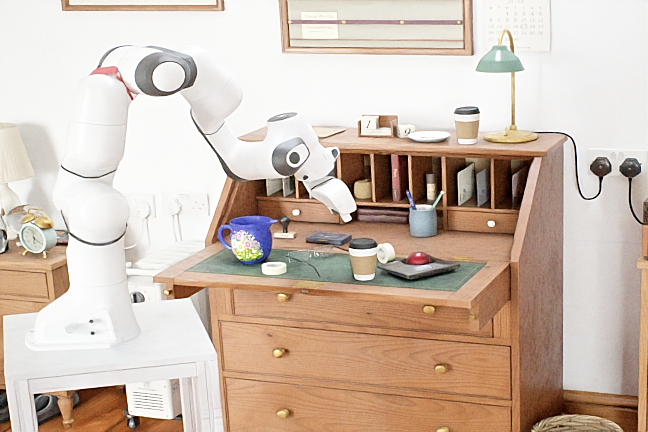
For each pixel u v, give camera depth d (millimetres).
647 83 3488
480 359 3374
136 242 4194
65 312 2733
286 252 3430
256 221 3382
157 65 2613
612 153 3564
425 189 3693
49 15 4046
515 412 3384
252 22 3822
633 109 3522
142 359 2653
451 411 3449
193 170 4041
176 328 2833
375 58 3727
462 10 3585
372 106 3775
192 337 2773
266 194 3780
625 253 3653
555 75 3566
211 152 4001
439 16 3611
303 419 3614
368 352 3479
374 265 3160
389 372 3476
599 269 3693
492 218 3535
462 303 2999
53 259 3897
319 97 3823
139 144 4078
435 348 3408
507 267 3251
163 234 4150
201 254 3441
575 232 3684
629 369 3755
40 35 4079
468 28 3587
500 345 3342
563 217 3652
